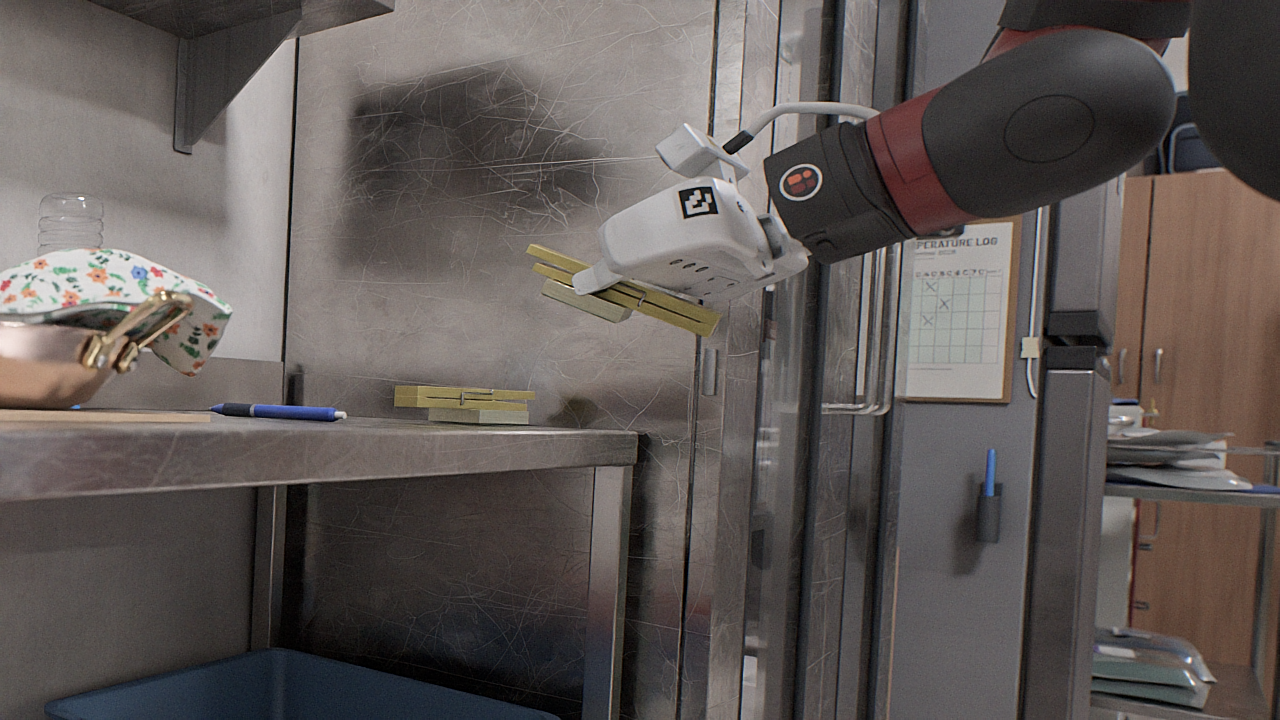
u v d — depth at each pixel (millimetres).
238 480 535
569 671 997
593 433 862
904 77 1441
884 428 1452
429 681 1102
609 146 975
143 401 1054
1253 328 3314
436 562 1098
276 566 1203
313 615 1209
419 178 1116
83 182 1012
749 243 700
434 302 1102
